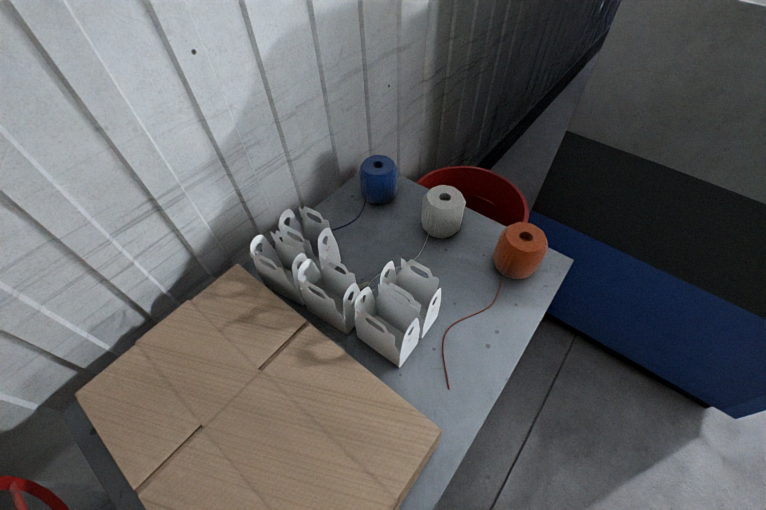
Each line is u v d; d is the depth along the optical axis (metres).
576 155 1.006
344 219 0.877
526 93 2.127
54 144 0.461
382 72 0.950
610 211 1.051
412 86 1.102
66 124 0.461
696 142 0.795
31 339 0.547
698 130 0.777
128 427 0.507
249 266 0.793
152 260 0.671
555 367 1.482
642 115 0.832
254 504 0.446
